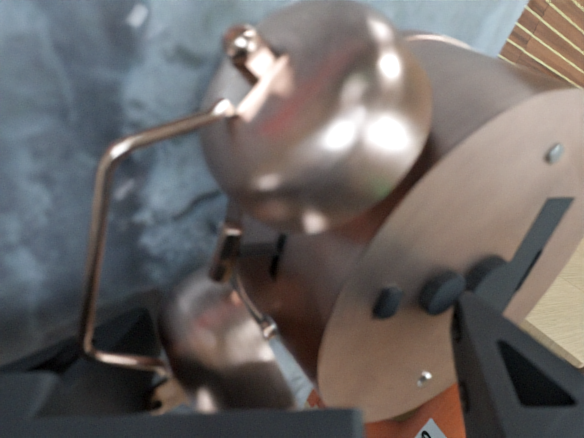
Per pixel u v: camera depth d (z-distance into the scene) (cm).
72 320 13.5
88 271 9.2
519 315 17.4
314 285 10.9
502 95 10.4
